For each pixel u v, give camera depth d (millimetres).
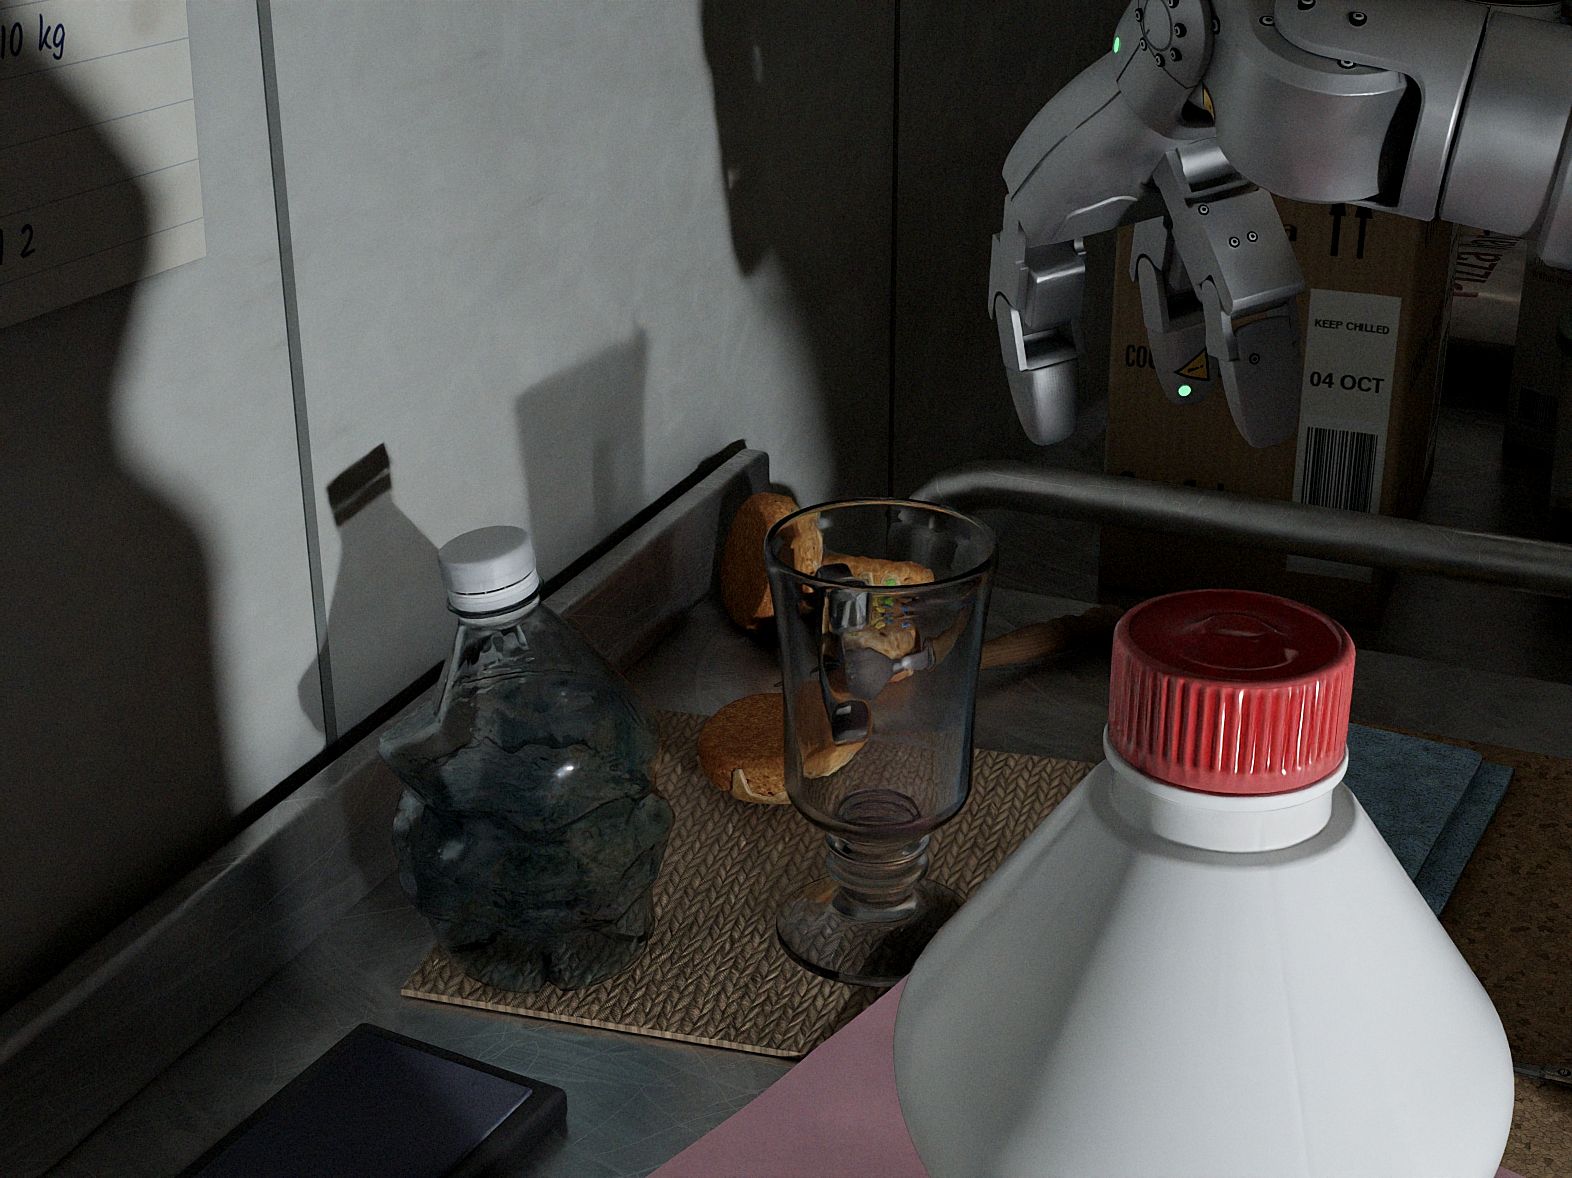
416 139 822
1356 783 875
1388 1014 287
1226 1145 279
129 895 740
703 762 880
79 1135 697
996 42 1381
